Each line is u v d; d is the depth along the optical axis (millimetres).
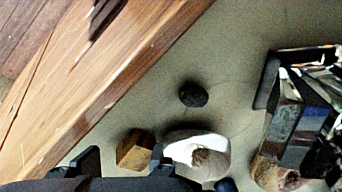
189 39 187
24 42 983
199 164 210
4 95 931
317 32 211
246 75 222
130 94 206
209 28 185
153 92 210
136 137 222
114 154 246
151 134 240
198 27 183
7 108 643
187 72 205
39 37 984
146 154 223
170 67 198
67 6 939
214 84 220
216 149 214
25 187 108
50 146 177
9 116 525
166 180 112
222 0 174
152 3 166
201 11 139
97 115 167
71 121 169
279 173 274
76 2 728
